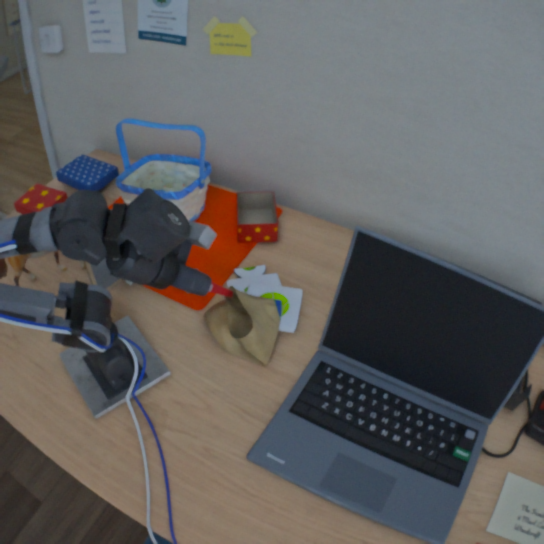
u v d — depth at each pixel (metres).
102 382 0.684
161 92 1.004
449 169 0.800
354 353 0.716
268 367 0.741
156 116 1.064
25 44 1.072
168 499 0.566
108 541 1.100
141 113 1.080
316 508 0.571
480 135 0.721
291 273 0.894
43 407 0.656
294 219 1.011
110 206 1.026
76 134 1.259
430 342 0.643
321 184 0.976
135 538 1.120
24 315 0.564
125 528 1.140
